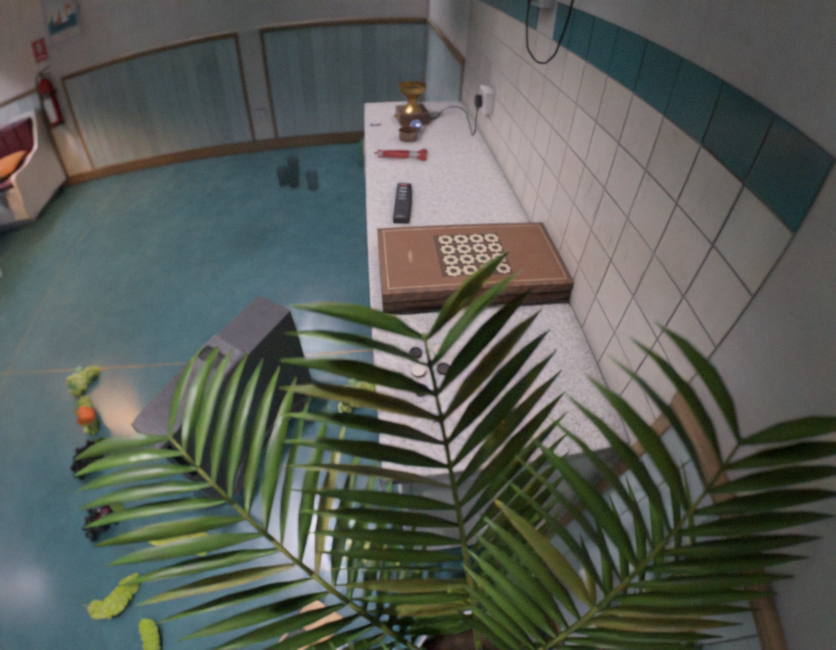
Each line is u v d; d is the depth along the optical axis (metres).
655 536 0.578
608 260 0.791
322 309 0.411
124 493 0.417
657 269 0.637
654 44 0.536
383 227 1.146
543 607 0.471
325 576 1.234
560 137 0.931
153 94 2.581
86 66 2.230
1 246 2.336
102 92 2.428
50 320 1.870
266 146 3.133
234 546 1.265
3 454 1.311
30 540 1.101
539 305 0.975
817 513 0.299
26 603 0.926
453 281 0.930
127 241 2.347
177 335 1.863
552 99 0.940
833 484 0.312
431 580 0.563
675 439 0.603
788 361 0.389
